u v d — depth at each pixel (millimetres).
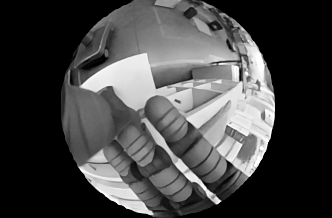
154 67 833
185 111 504
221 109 216
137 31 541
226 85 392
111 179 70
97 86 110
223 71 557
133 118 57
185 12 499
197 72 958
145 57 140
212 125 187
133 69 139
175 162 348
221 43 1171
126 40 545
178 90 668
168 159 50
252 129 327
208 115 193
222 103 218
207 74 799
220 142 387
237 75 540
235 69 478
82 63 218
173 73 961
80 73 335
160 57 815
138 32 555
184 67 996
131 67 136
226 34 1169
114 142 54
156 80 901
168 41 762
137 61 136
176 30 718
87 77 450
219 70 601
